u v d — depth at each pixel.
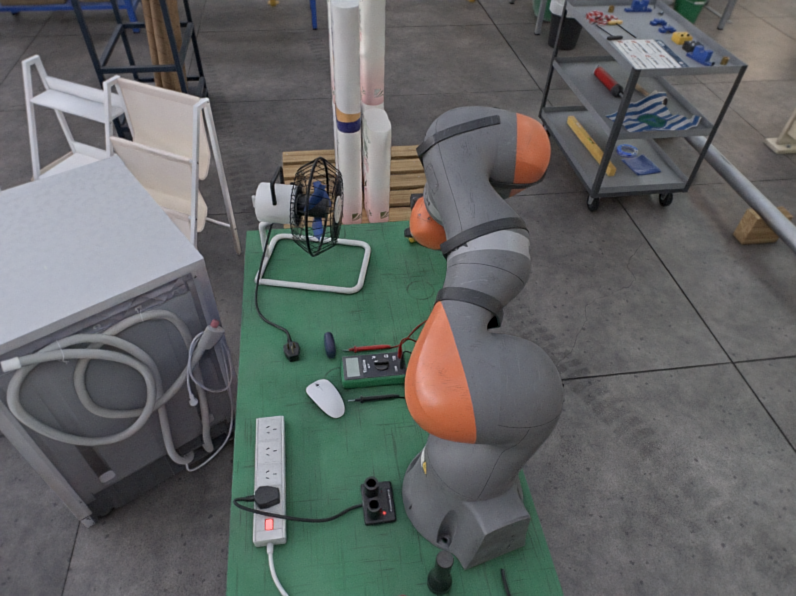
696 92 4.229
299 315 1.470
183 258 1.500
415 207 1.330
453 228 0.920
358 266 1.607
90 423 1.599
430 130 0.959
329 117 3.826
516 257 0.878
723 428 2.203
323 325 1.448
